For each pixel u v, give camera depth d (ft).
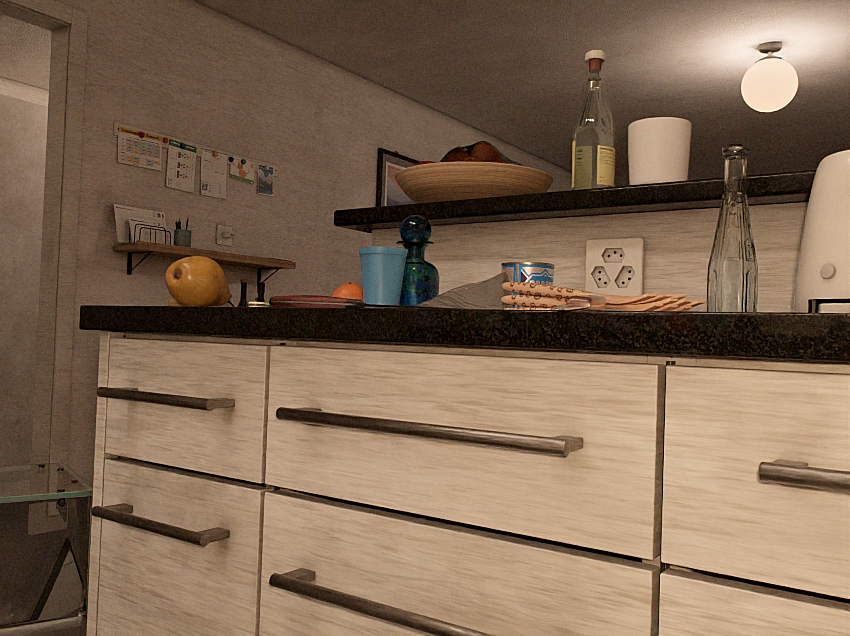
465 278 4.328
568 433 1.961
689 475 1.786
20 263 13.778
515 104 16.001
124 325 2.940
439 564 2.166
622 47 12.713
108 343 3.109
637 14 11.418
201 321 2.687
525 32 12.233
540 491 1.998
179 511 2.814
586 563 1.919
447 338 2.103
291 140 13.166
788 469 1.551
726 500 1.737
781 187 3.227
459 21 11.897
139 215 10.682
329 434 2.417
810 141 18.049
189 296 2.922
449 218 4.191
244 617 2.600
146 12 10.843
